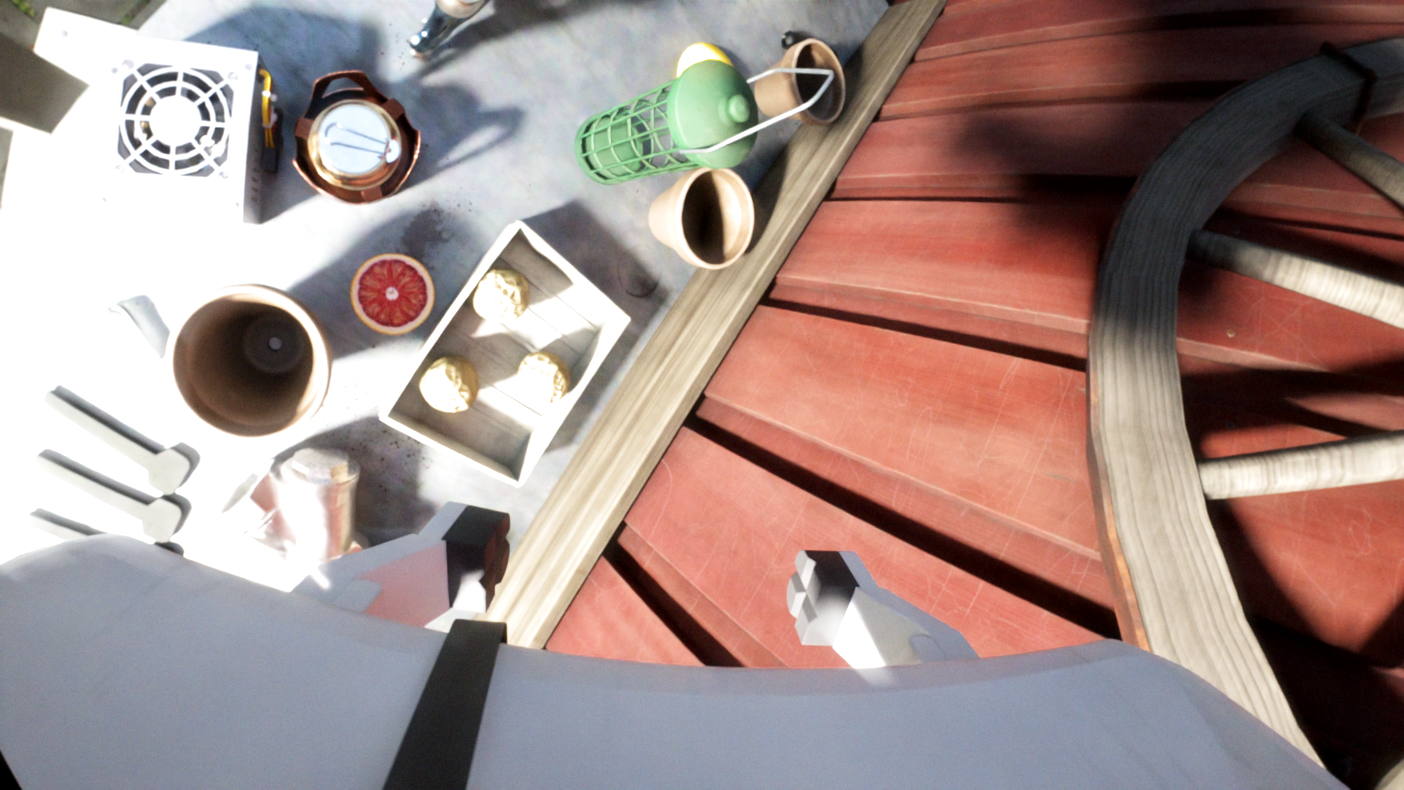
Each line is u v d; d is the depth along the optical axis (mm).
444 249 397
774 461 429
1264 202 260
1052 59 468
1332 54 193
